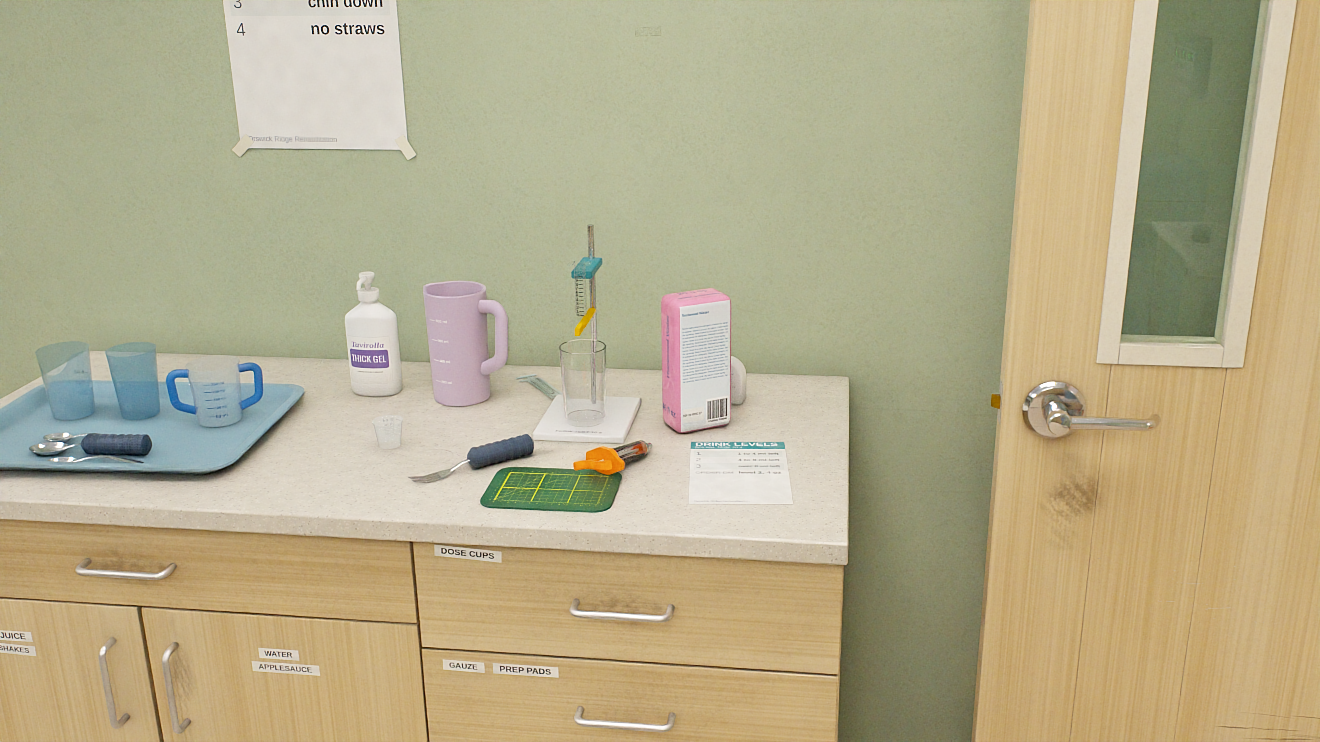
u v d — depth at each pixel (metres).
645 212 2.108
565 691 1.727
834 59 1.984
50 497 1.727
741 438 1.894
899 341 2.120
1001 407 1.760
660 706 1.714
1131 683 1.865
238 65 2.121
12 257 2.303
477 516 1.653
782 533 1.595
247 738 1.831
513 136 2.097
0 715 1.883
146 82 2.156
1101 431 1.745
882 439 2.182
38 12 2.142
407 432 1.934
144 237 2.253
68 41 2.152
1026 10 1.921
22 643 1.832
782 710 1.689
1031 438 1.762
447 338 1.994
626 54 2.027
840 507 1.664
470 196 2.142
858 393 2.161
